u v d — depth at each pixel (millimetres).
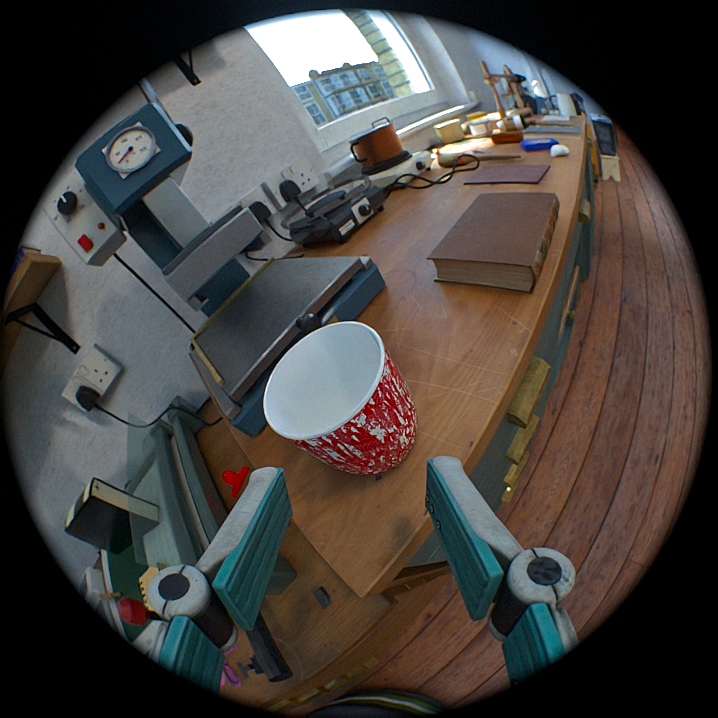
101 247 233
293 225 507
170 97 326
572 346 1018
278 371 180
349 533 175
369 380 222
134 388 520
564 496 713
